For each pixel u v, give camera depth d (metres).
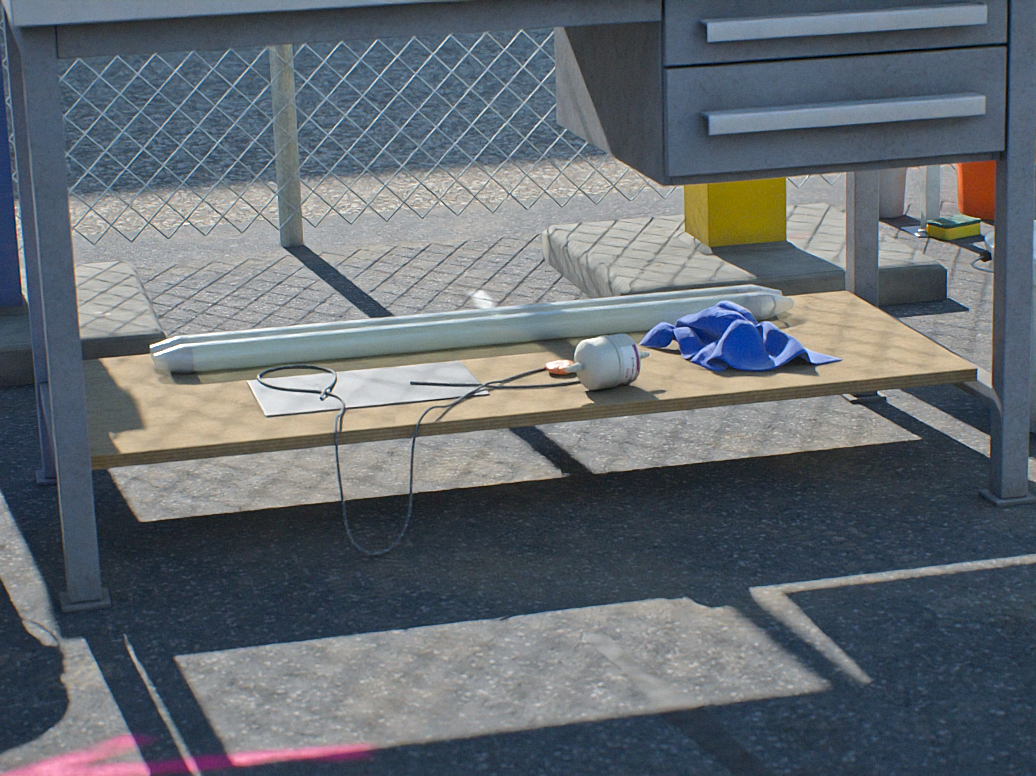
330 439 3.154
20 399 3.996
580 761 2.556
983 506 3.312
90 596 3.046
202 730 2.667
